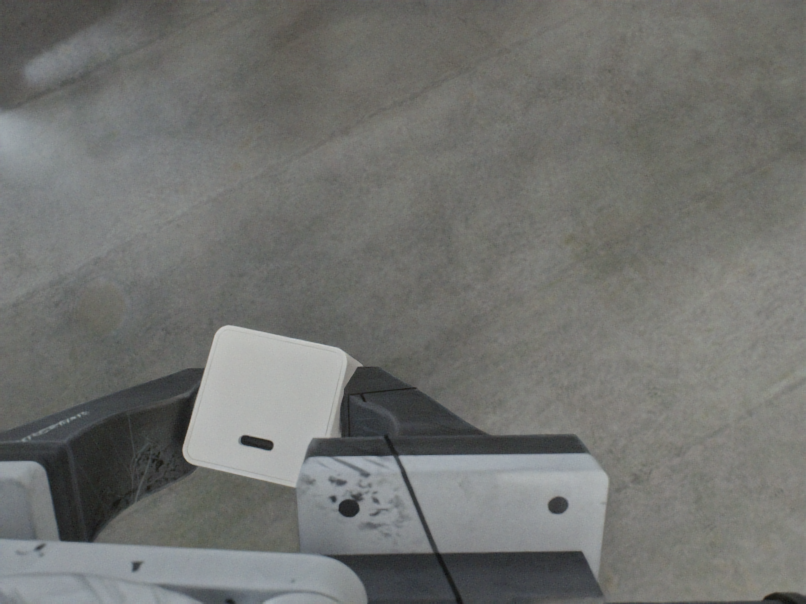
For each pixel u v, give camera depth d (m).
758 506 0.168
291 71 0.202
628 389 0.176
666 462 0.171
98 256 0.189
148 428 0.117
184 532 0.170
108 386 0.180
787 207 0.187
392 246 0.187
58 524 0.075
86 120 0.200
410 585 0.067
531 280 0.184
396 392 0.124
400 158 0.194
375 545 0.072
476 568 0.070
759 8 0.203
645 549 0.166
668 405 0.174
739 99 0.195
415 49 0.203
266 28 0.206
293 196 0.192
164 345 0.182
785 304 0.180
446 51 0.202
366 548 0.072
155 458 0.120
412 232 0.188
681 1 0.204
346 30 0.205
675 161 0.191
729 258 0.184
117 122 0.199
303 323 0.183
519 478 0.070
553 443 0.077
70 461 0.078
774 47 0.199
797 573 0.164
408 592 0.066
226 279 0.186
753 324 0.179
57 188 0.195
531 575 0.069
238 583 0.053
